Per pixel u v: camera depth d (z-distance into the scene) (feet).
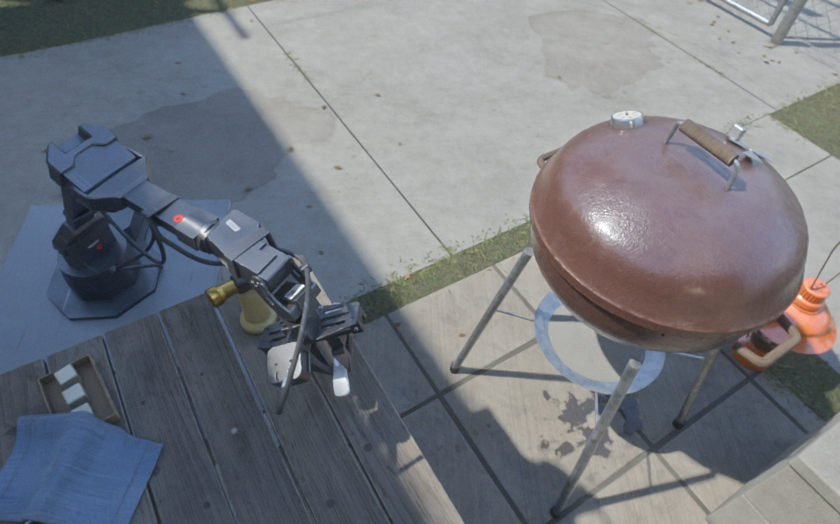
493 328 5.571
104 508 2.416
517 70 8.689
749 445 4.956
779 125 8.189
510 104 8.093
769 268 2.773
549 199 3.179
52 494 2.328
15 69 7.871
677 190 2.894
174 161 6.848
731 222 2.790
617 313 2.918
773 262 2.786
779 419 5.137
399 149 7.283
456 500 4.495
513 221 6.557
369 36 9.061
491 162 7.231
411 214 6.528
